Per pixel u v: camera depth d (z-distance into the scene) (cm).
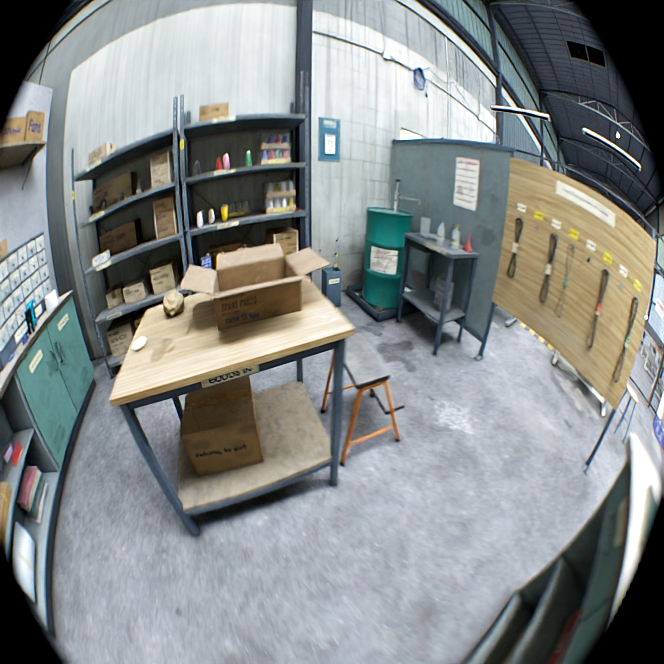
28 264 60.2
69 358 113.0
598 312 75.3
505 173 141.6
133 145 117.0
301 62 176.2
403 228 238.3
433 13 188.9
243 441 97.4
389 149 273.5
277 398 139.8
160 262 188.4
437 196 226.2
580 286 93.0
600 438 73.2
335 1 158.1
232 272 99.0
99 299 177.3
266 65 174.5
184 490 88.9
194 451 89.5
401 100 249.1
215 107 146.6
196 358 67.9
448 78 253.8
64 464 82.1
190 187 193.8
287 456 110.0
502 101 301.0
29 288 64.5
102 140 118.8
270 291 83.5
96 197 126.5
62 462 78.7
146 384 57.0
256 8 135.4
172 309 86.5
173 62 127.5
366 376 115.2
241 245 221.8
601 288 70.4
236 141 198.3
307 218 215.9
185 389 64.5
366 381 112.6
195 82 150.7
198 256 224.6
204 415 93.9
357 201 285.2
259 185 228.1
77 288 155.0
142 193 137.9
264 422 125.5
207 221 212.5
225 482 96.1
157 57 114.3
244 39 150.4
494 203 162.1
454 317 207.8
